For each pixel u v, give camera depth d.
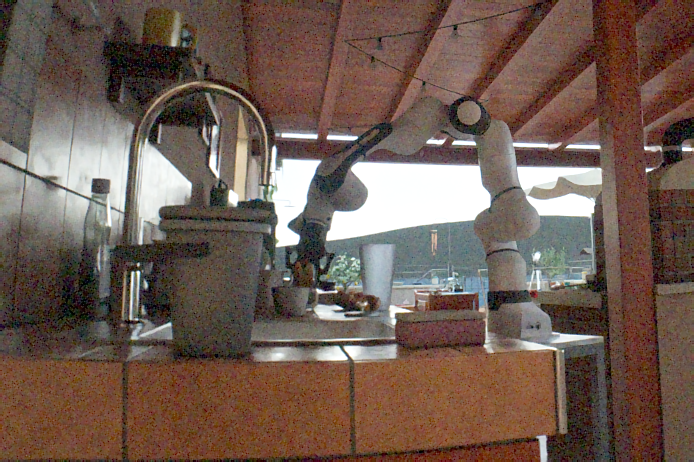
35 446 0.478
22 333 0.675
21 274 0.788
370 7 4.391
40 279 0.859
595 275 3.512
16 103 0.653
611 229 2.762
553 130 7.335
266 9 4.284
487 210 2.036
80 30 1.048
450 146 7.401
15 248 0.770
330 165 1.821
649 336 2.623
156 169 1.737
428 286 11.046
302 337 1.096
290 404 0.571
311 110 6.172
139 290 0.857
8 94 0.632
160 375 0.535
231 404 0.552
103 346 0.620
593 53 5.267
